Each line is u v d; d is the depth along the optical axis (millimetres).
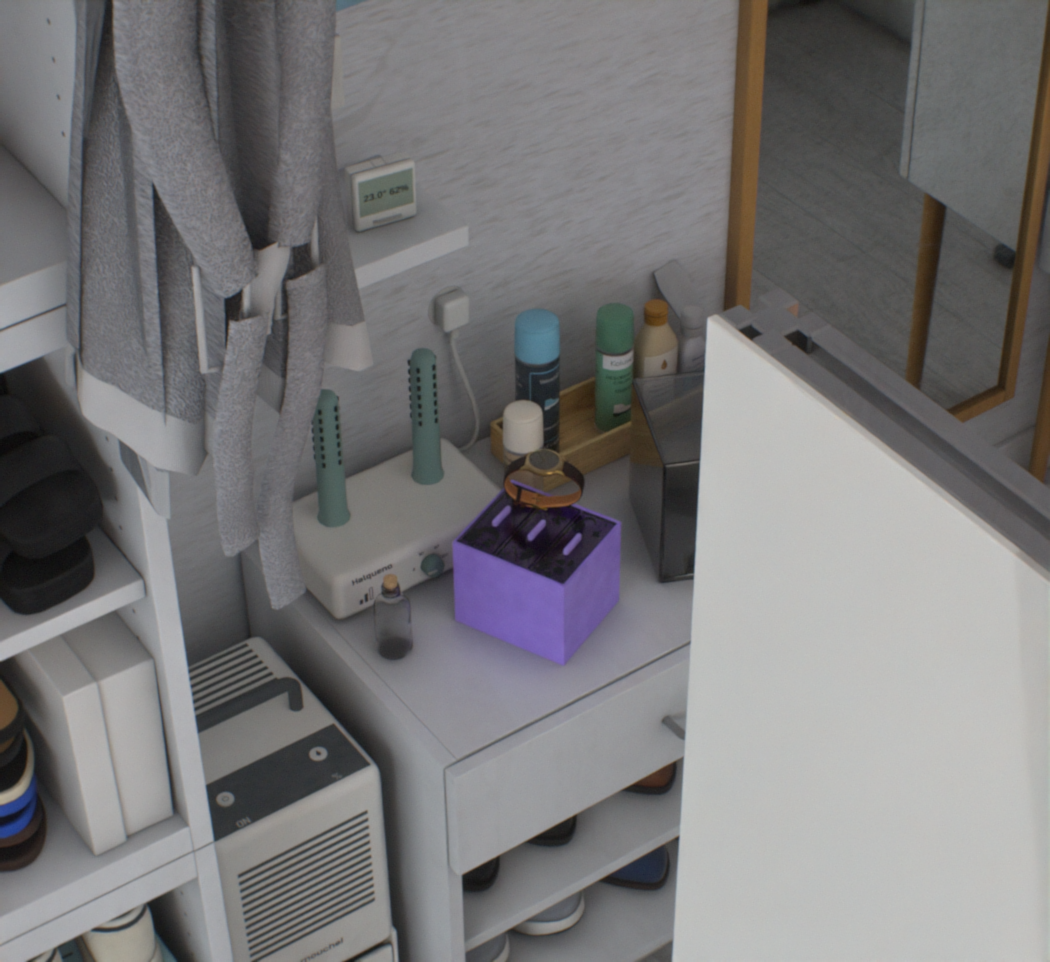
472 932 2598
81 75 1520
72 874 2088
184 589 2629
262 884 2417
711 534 1178
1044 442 3454
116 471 1904
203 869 2179
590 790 2514
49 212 1759
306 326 1699
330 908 2509
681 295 2827
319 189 1627
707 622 1216
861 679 1111
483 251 2627
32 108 1744
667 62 2638
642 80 2630
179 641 1996
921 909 1144
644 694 2476
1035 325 3384
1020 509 1007
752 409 1101
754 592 1164
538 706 2432
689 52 2650
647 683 2469
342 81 2360
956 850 1096
